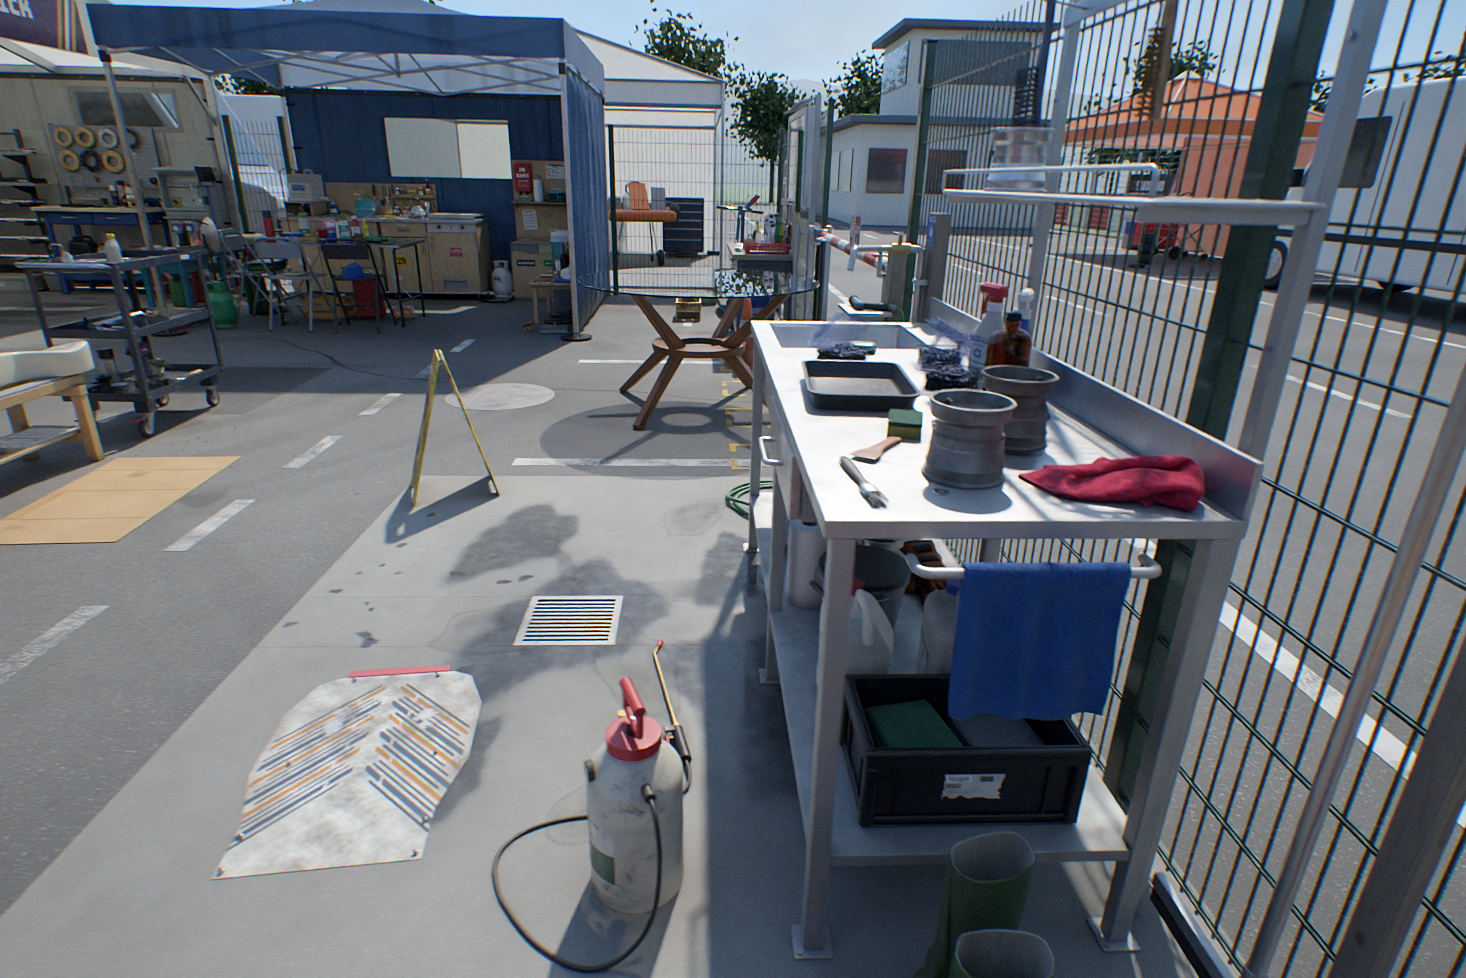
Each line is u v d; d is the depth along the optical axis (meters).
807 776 1.558
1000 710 1.196
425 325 7.328
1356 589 1.125
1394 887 0.984
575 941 1.461
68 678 2.182
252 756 1.904
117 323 4.234
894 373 1.936
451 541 3.038
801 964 1.427
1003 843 1.251
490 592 2.674
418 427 4.393
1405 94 9.125
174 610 2.528
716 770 1.891
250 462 3.816
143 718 2.030
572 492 3.532
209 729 1.993
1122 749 1.707
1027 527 1.159
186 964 1.404
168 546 2.953
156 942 1.443
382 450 4.018
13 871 1.583
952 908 1.217
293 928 1.475
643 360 6.108
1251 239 1.320
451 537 3.071
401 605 2.582
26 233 8.913
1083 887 1.596
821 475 1.315
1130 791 1.735
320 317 7.473
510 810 1.759
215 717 2.037
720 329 4.921
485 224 8.906
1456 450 0.818
